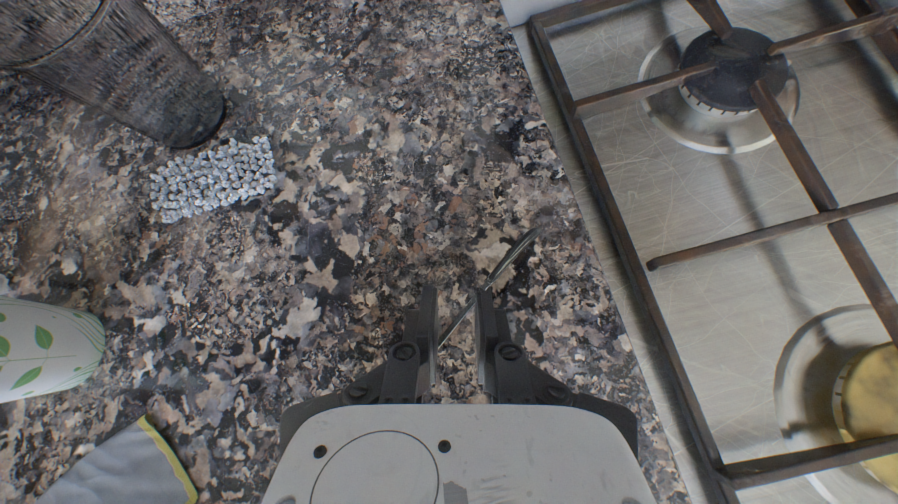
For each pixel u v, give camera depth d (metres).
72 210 0.277
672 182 0.282
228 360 0.234
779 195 0.270
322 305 0.236
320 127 0.271
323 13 0.298
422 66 0.274
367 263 0.240
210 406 0.228
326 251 0.245
